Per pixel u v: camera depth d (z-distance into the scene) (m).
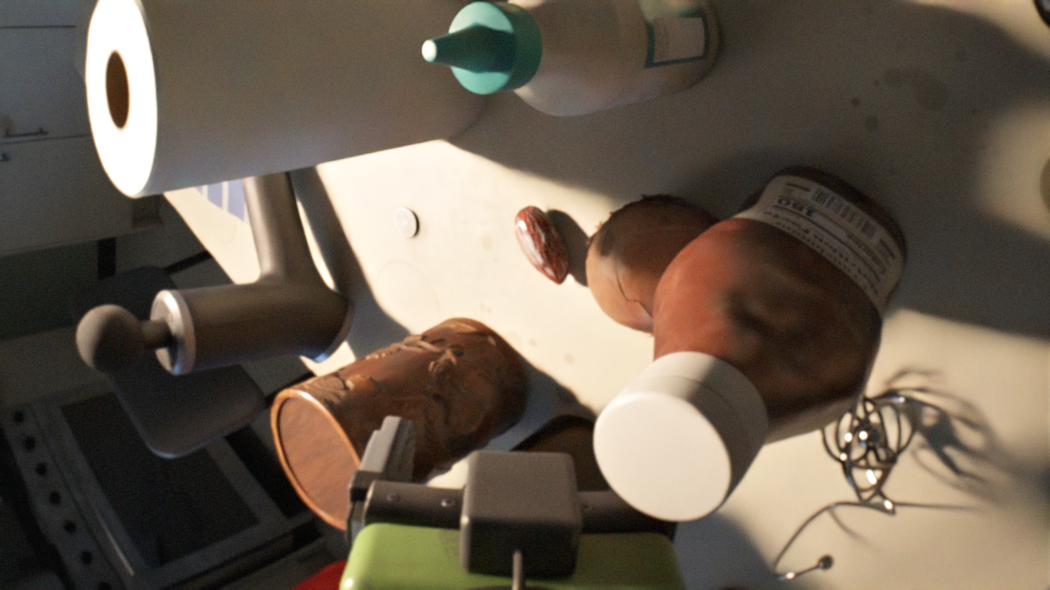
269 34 0.315
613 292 0.286
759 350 0.154
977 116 0.240
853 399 0.160
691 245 0.211
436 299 0.467
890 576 0.229
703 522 0.313
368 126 0.360
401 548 0.148
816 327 0.167
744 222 0.219
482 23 0.229
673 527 0.174
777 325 0.167
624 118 0.367
